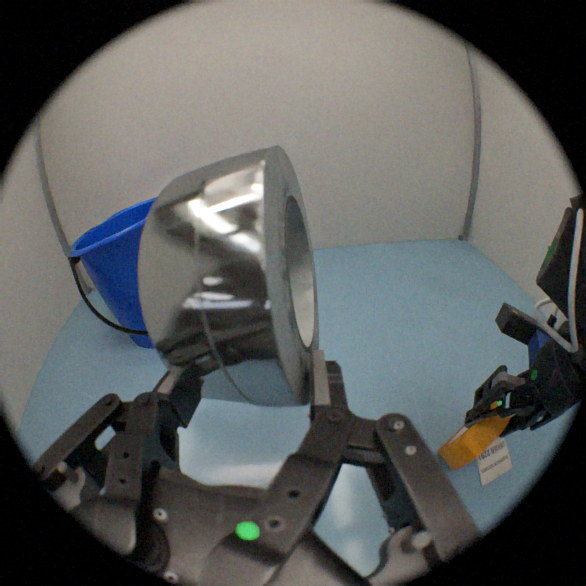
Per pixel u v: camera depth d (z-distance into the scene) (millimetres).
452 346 376
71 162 388
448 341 388
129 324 391
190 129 450
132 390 356
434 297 495
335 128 496
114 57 216
